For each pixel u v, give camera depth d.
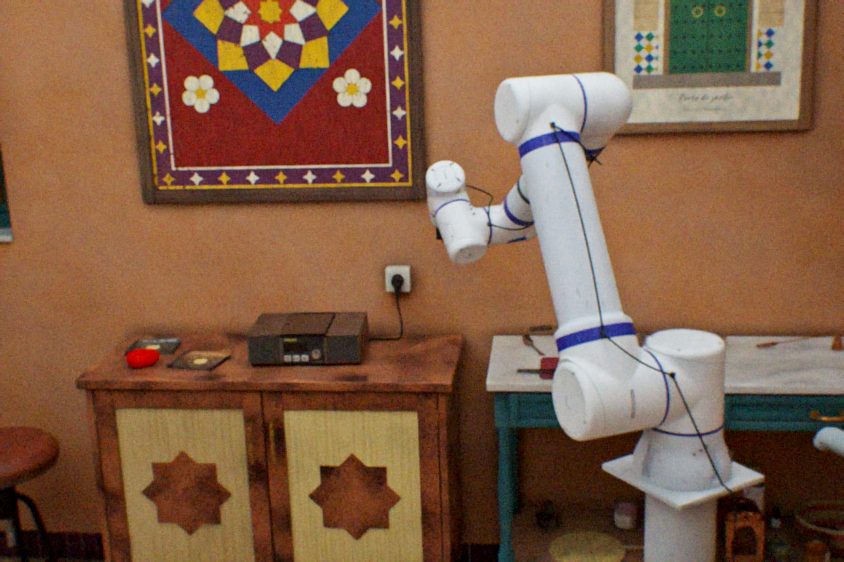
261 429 2.967
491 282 3.202
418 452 2.935
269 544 3.054
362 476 2.970
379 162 3.141
